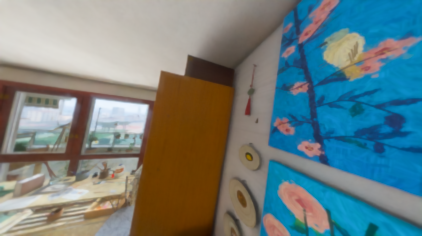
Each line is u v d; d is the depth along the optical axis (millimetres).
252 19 328
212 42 442
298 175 195
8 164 1117
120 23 391
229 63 590
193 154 476
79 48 583
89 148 2679
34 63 870
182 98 451
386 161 122
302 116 213
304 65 224
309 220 171
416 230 100
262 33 375
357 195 145
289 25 275
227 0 283
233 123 525
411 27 119
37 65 909
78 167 1203
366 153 135
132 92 1356
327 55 189
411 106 113
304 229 175
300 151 208
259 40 408
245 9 301
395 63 125
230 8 303
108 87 1265
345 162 151
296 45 248
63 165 2064
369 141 134
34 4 348
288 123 239
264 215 251
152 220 420
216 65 534
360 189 144
